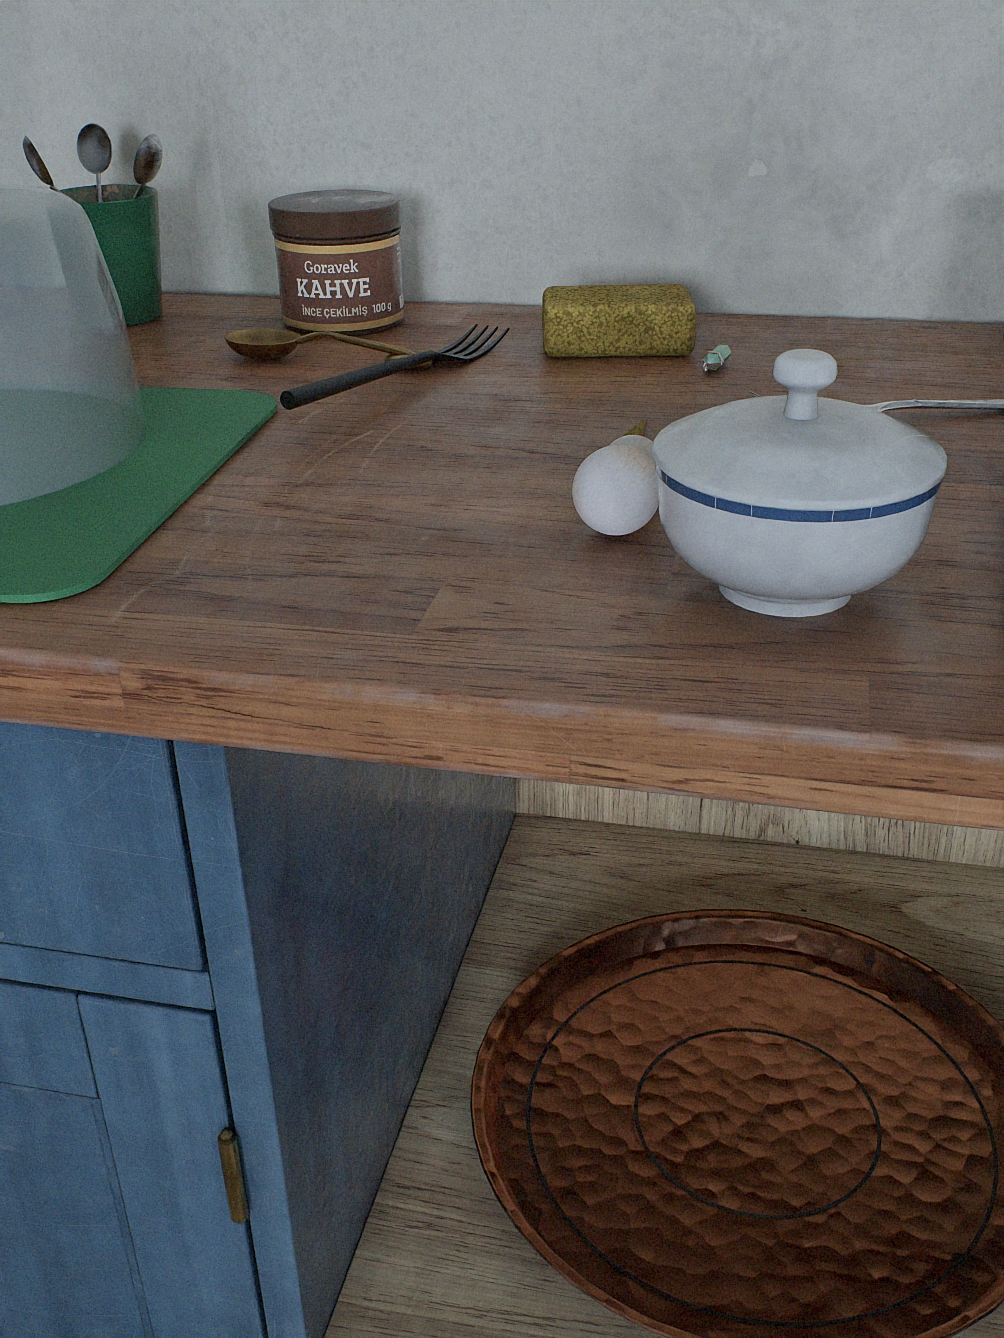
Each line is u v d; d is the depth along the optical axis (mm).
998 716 402
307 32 823
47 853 513
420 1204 724
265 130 856
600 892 957
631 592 482
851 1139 754
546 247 853
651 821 1024
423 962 791
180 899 510
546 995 852
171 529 540
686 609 469
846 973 873
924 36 752
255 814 507
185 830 498
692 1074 798
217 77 847
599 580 491
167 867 503
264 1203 588
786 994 857
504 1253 696
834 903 943
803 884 962
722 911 903
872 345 762
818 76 773
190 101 858
